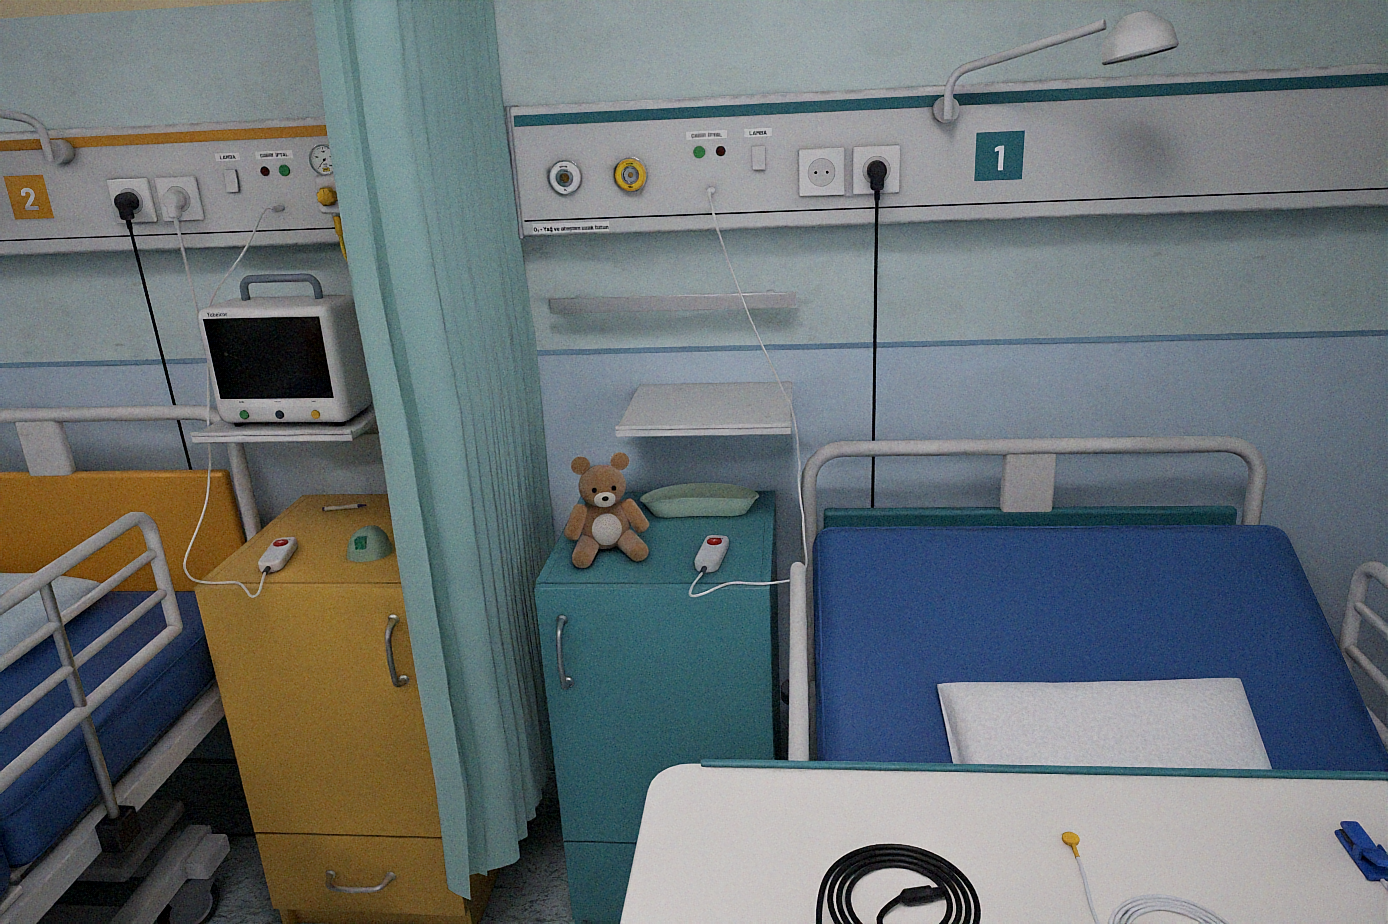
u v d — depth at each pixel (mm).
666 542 1915
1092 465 2063
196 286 2110
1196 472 2047
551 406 2129
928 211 1852
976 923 802
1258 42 1768
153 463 2266
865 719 1582
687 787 983
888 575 1778
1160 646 1631
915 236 1938
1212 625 1651
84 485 2153
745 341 2041
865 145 1822
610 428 2134
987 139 1798
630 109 1839
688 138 1845
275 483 2255
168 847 2126
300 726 1921
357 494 2229
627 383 2095
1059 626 1673
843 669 1650
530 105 1920
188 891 2107
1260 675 1578
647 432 1809
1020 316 1972
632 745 1864
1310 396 1973
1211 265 1905
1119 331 1964
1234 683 1508
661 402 1959
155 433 2239
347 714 1901
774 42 1841
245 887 2266
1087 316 1960
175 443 2243
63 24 1949
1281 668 1584
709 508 2012
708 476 2151
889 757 1532
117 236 2014
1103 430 2035
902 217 1860
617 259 2007
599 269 2018
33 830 1547
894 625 1702
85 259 2112
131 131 1939
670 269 2004
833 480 2127
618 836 1941
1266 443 2013
